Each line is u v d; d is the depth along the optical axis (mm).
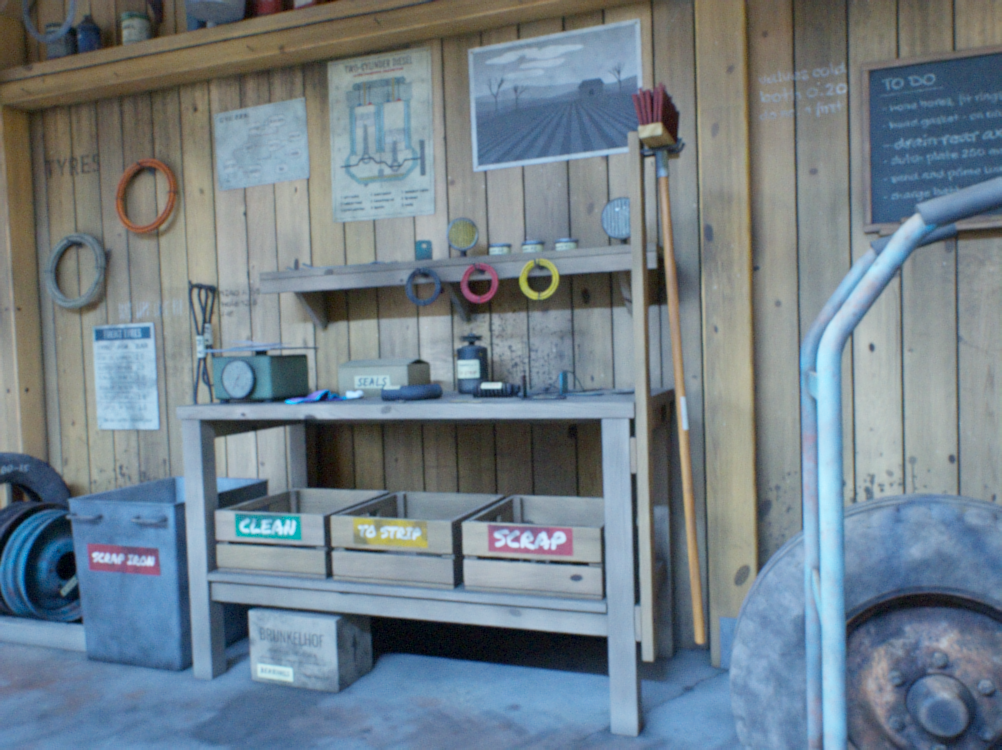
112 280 3497
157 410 3439
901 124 2426
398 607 2367
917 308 2440
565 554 2195
